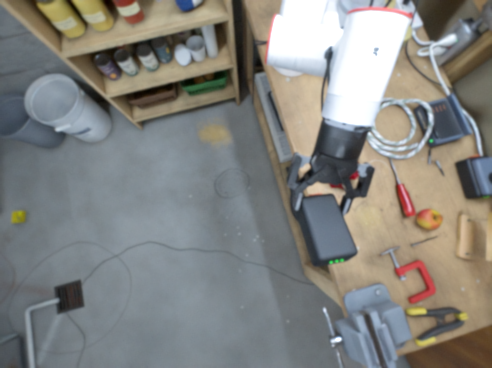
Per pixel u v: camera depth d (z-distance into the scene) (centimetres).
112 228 155.6
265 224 157.4
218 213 158.4
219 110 172.5
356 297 65.9
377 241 70.2
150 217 157.3
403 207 70.0
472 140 76.7
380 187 73.3
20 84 139.0
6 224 155.2
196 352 142.5
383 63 30.1
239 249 154.2
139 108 155.8
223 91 158.9
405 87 80.0
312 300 148.9
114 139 167.2
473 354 86.4
